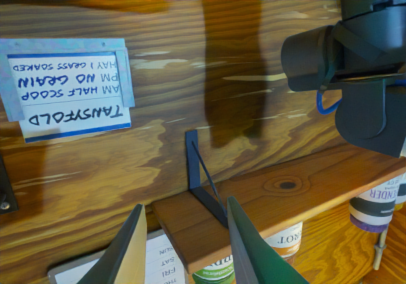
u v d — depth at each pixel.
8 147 0.326
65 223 0.387
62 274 0.388
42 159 0.349
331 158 0.601
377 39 0.220
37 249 0.377
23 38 0.277
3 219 0.345
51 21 0.314
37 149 0.343
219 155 0.499
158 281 0.484
